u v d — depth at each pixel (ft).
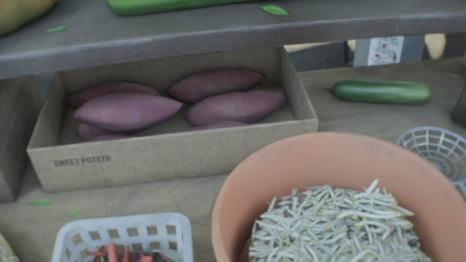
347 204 1.527
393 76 2.468
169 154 1.783
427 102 2.260
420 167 1.442
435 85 2.386
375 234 1.378
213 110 2.023
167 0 1.476
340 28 1.461
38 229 1.669
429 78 2.444
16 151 1.858
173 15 1.508
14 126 1.867
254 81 2.236
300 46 5.385
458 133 2.048
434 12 1.489
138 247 1.601
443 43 5.657
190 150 1.784
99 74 2.236
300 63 5.536
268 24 1.425
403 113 2.188
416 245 1.373
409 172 1.487
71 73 2.208
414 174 1.471
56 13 1.588
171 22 1.463
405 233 1.407
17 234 1.648
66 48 1.359
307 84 2.424
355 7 1.522
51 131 1.981
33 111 2.139
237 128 1.749
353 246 1.367
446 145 1.983
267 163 1.539
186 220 1.470
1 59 1.338
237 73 2.217
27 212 1.741
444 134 2.046
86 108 1.842
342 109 2.233
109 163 1.771
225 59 2.284
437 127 1.944
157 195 1.808
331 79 2.458
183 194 1.809
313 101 2.296
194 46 1.425
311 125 1.787
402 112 2.195
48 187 1.809
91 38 1.398
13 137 1.842
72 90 2.270
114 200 1.790
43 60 1.367
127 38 1.383
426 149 1.967
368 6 1.529
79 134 1.997
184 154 1.793
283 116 2.181
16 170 1.831
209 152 1.804
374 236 1.385
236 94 2.063
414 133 2.061
